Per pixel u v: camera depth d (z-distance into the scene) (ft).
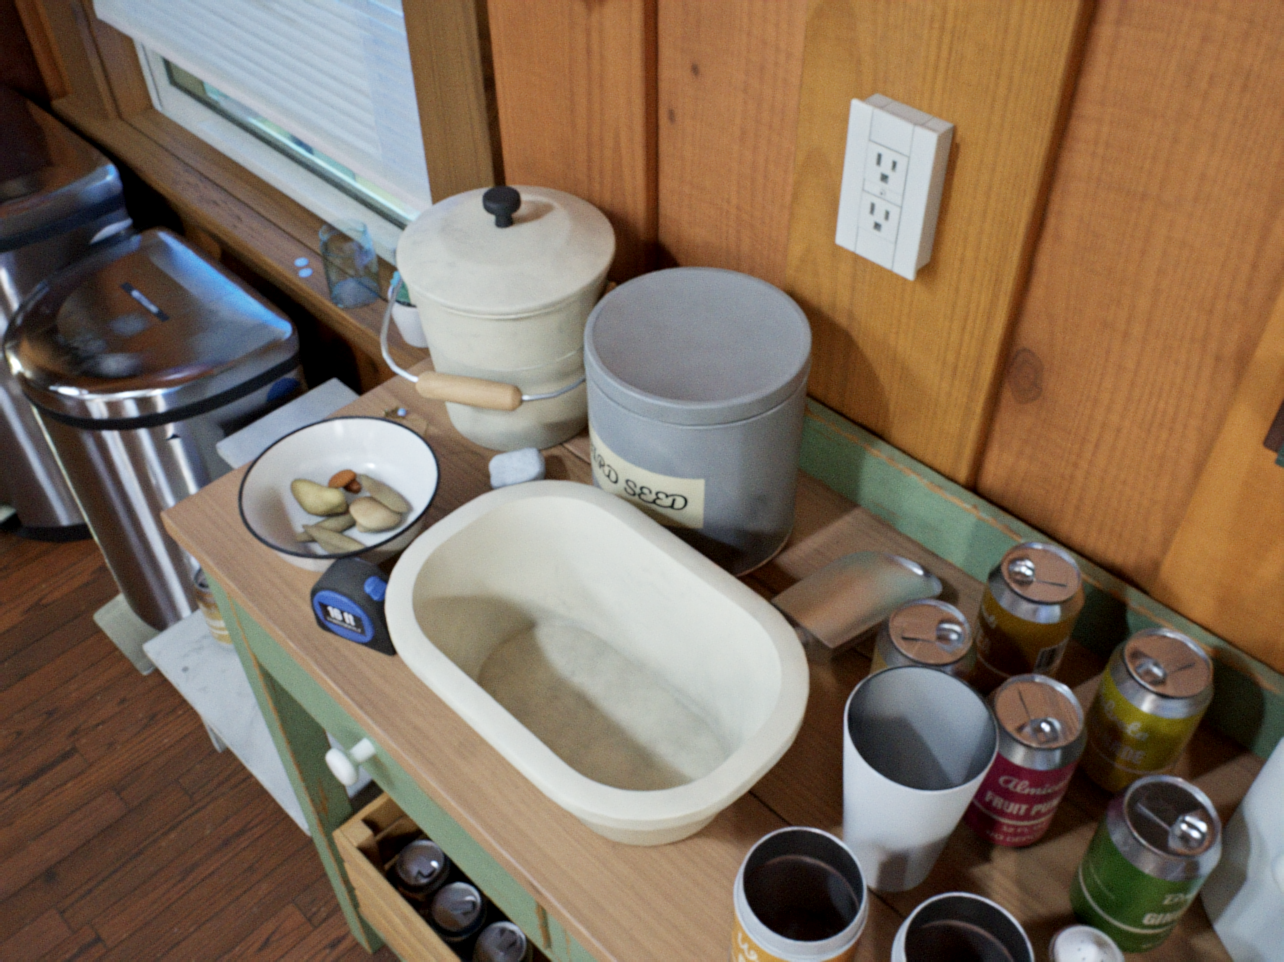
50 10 6.213
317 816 4.423
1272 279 2.352
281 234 5.627
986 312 2.836
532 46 3.536
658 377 2.865
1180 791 2.331
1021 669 2.802
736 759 2.406
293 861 5.567
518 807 2.755
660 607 2.882
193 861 5.569
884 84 2.706
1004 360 2.931
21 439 6.418
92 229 5.905
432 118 4.117
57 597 6.706
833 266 3.119
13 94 6.411
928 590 3.164
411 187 4.671
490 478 3.515
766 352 2.928
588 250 3.271
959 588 3.203
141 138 6.288
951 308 2.907
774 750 2.419
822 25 2.744
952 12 2.488
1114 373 2.736
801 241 3.156
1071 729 2.435
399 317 4.902
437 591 2.841
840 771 2.814
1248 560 2.663
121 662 6.383
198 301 5.355
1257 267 2.362
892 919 2.556
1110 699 2.586
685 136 3.355
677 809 2.328
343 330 5.623
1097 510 2.982
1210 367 2.551
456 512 2.897
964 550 3.190
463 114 3.970
